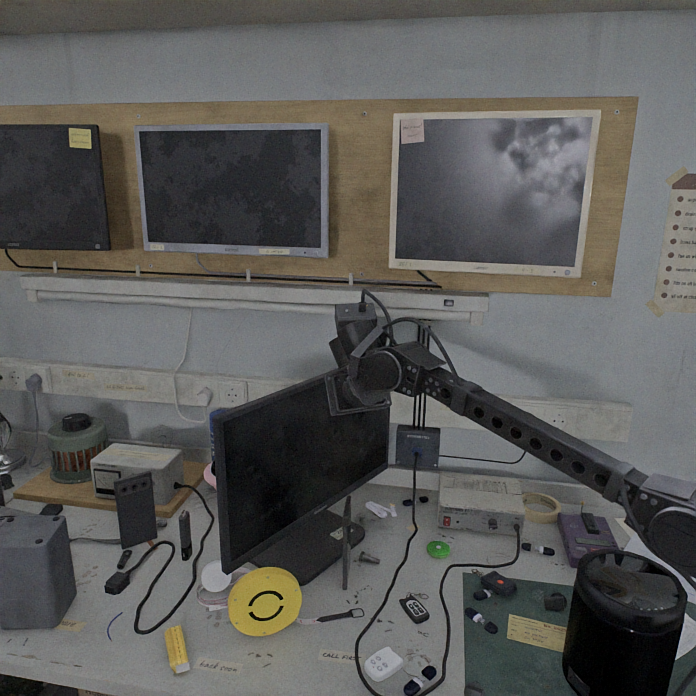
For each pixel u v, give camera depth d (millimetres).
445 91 1212
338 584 1090
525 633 970
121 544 1177
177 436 1574
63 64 1347
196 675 882
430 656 924
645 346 1281
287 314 1416
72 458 1402
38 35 1338
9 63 1370
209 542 1212
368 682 874
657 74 1132
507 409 696
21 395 1633
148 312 1485
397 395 1388
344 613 1013
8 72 1377
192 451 1534
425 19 1181
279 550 1169
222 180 1199
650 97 1146
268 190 1184
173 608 1013
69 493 1362
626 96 1153
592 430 1323
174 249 1267
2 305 1562
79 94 1359
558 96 1175
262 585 932
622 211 1197
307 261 1351
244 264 1382
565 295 1282
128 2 1098
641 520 575
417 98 1226
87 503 1328
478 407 746
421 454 1379
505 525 1233
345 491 1217
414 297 1276
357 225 1306
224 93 1297
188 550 1152
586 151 1026
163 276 1430
